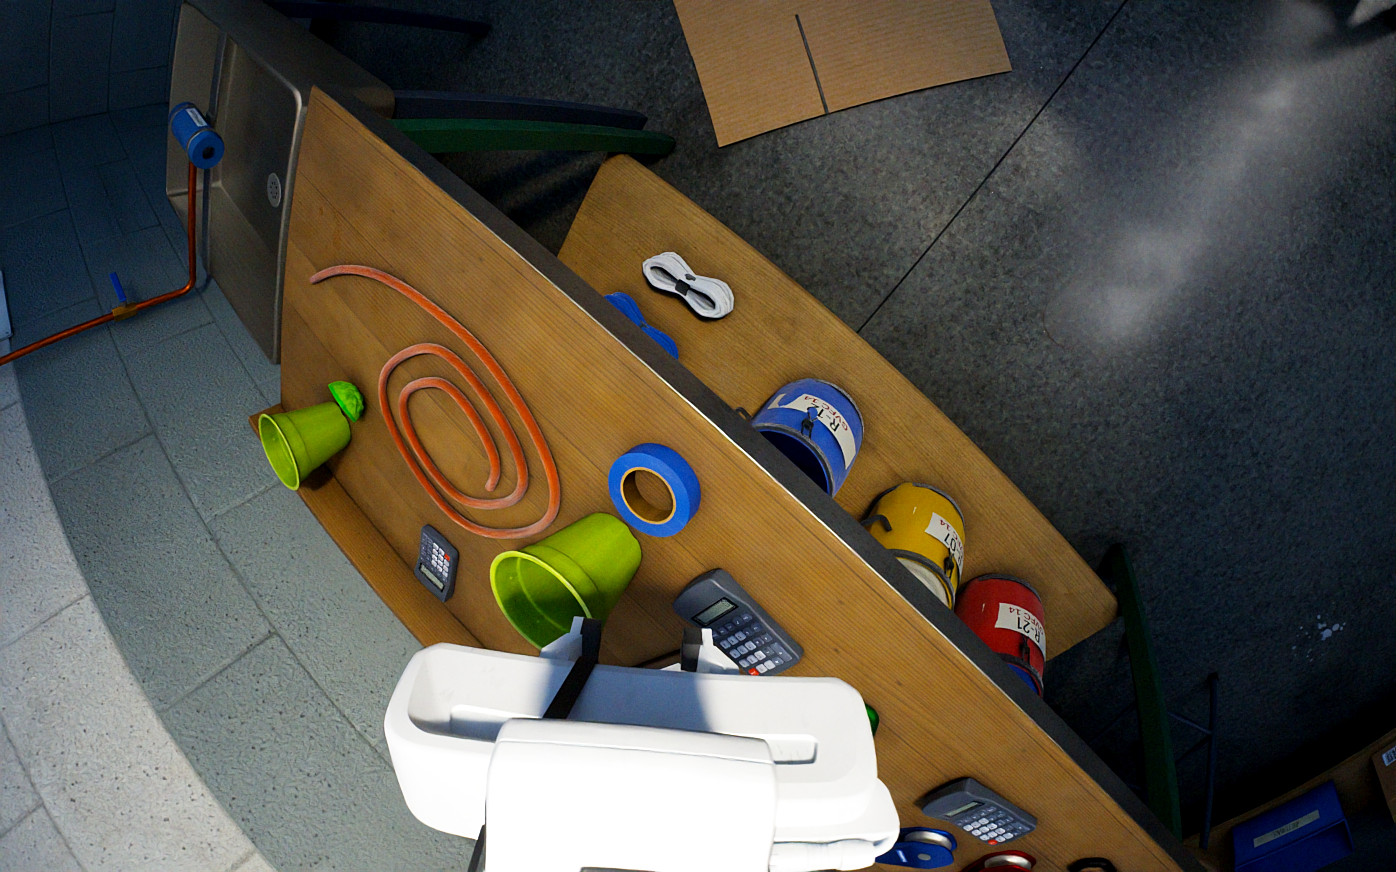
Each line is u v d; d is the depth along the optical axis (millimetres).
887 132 982
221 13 595
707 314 1080
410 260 529
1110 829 381
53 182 804
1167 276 803
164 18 1000
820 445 874
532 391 514
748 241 1235
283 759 553
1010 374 1058
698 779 103
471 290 501
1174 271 791
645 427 465
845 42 927
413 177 481
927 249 1049
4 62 604
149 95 1154
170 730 485
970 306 1048
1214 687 955
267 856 462
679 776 103
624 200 1124
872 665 449
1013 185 903
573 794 100
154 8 943
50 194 783
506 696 205
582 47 1202
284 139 807
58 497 539
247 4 667
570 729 112
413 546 780
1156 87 665
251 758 529
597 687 217
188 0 595
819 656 474
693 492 451
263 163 874
